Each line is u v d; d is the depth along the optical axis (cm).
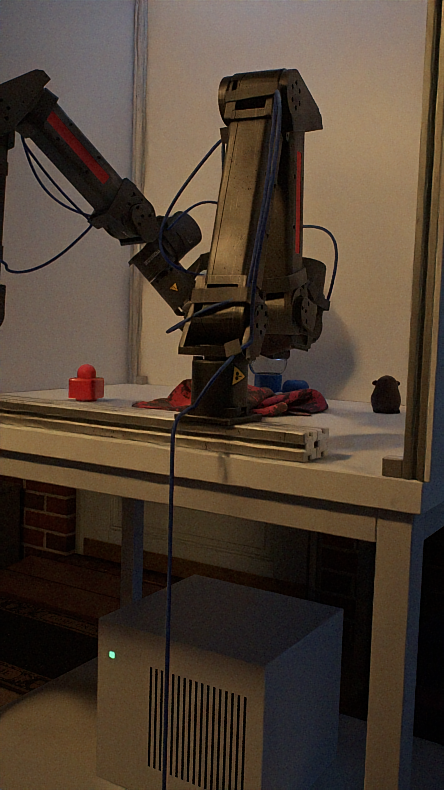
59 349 150.7
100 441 88.8
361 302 142.0
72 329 153.3
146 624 117.8
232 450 81.0
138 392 148.6
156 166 163.9
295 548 243.0
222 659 108.1
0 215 105.5
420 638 181.1
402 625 72.3
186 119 159.3
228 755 108.7
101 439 88.8
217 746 109.5
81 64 149.9
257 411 113.3
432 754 131.4
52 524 291.8
